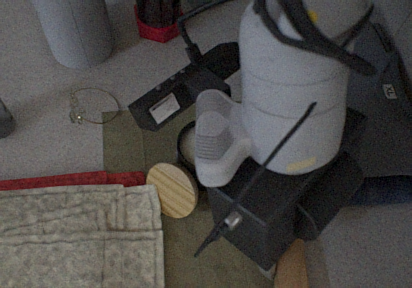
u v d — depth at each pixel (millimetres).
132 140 509
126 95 544
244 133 276
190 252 443
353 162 310
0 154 483
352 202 477
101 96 540
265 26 198
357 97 509
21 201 436
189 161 435
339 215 483
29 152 488
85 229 419
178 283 425
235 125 283
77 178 468
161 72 571
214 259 442
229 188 285
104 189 454
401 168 453
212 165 259
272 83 223
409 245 472
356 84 520
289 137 225
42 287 383
